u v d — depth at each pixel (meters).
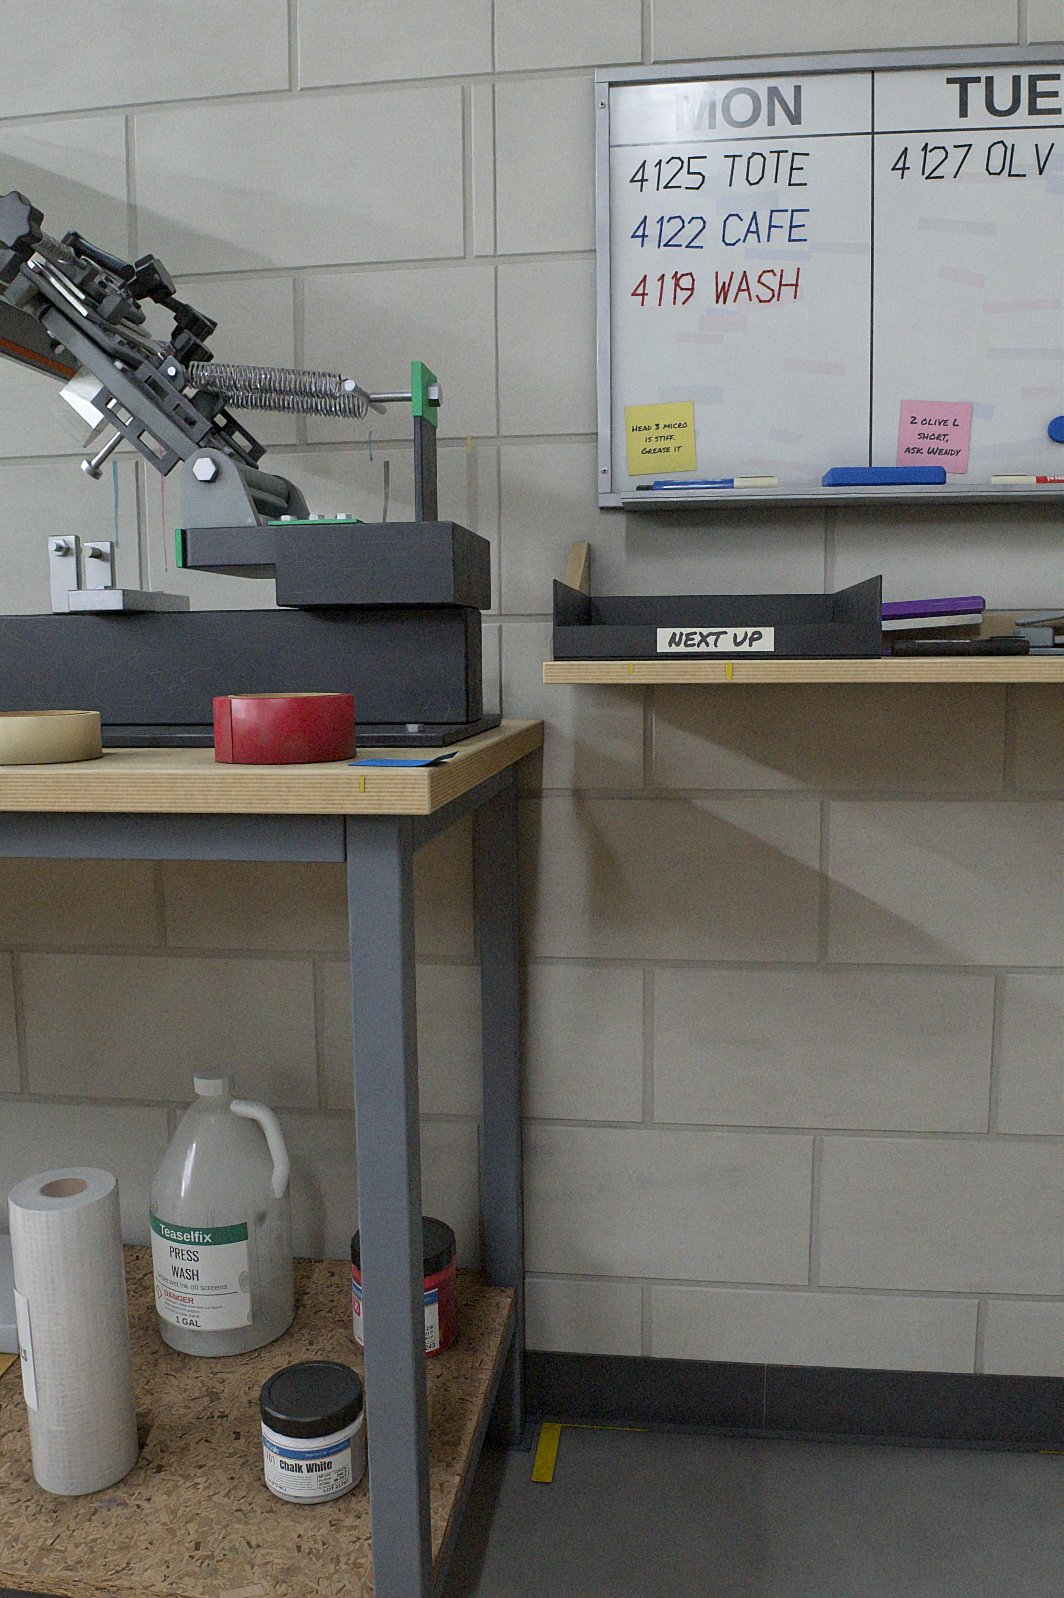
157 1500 1.065
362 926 0.859
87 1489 1.069
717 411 1.337
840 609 1.165
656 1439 1.485
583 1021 1.449
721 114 1.297
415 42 1.334
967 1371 1.441
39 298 1.055
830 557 1.348
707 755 1.391
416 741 0.996
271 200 1.377
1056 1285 1.413
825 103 1.281
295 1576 0.974
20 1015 1.550
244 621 1.116
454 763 0.886
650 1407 1.498
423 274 1.366
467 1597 1.227
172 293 1.087
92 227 1.409
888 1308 1.444
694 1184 1.456
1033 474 1.301
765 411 1.330
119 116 1.389
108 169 1.398
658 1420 1.499
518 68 1.323
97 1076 1.544
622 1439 1.486
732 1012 1.424
